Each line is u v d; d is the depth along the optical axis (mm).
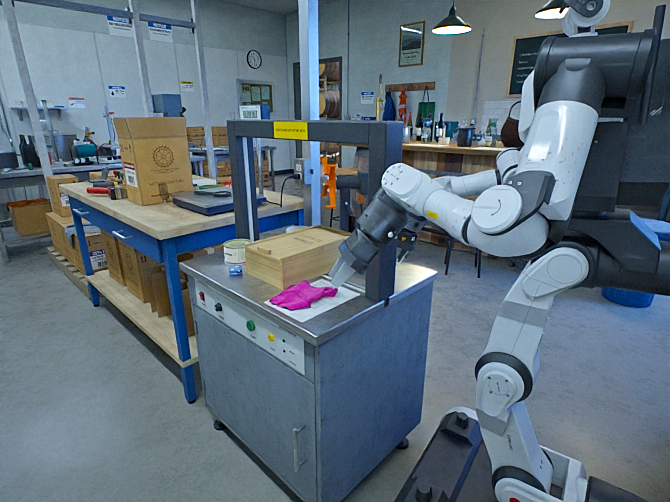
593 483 1026
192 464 1506
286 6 7331
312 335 968
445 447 1343
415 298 1301
